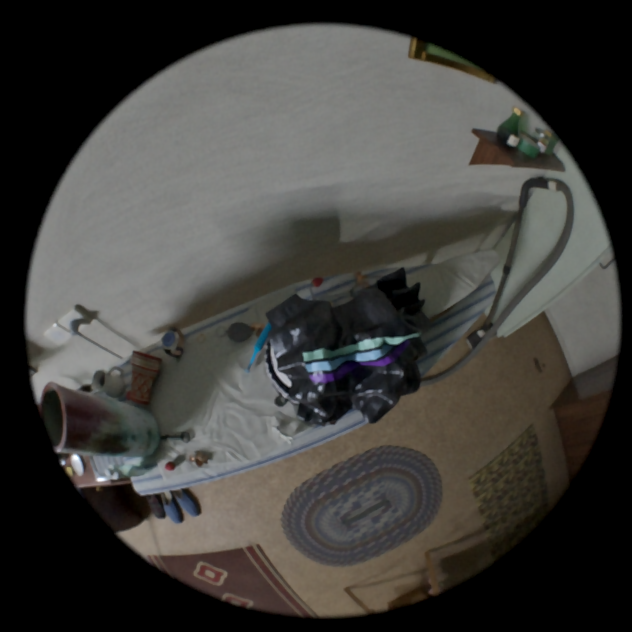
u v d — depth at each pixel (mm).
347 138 433
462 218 901
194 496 1135
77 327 450
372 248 852
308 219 612
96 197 281
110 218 337
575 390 1170
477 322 1574
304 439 523
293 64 250
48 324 399
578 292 1227
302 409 475
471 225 985
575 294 1262
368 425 1338
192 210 437
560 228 793
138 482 448
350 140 439
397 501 1165
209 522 1077
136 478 451
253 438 519
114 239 380
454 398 1391
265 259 677
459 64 263
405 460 1259
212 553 982
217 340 597
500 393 1394
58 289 359
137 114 209
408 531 1084
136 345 716
